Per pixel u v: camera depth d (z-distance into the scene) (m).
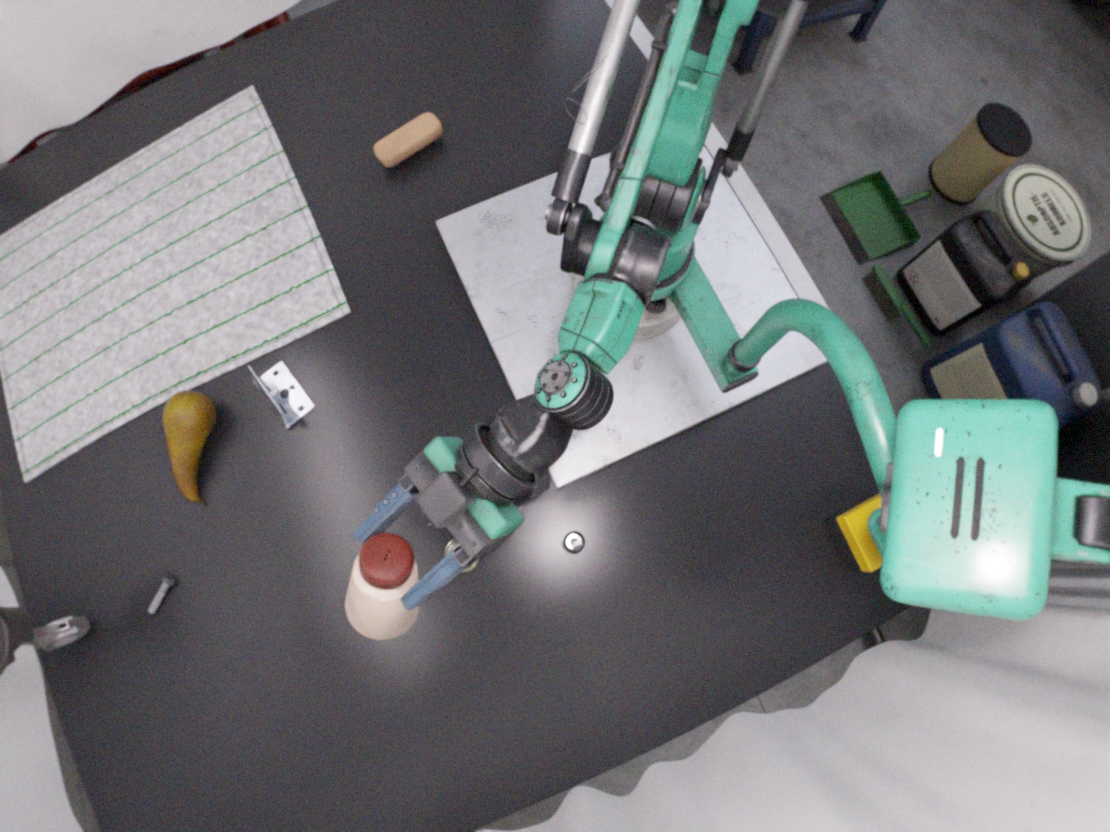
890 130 1.720
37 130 0.780
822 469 0.674
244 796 0.592
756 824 0.413
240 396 0.693
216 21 0.777
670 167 0.449
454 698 0.620
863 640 1.394
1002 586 0.200
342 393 0.693
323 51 0.807
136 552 0.651
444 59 0.800
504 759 0.606
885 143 1.708
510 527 0.379
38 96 0.720
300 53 0.807
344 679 0.623
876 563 0.597
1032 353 1.190
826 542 0.655
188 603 0.639
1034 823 0.274
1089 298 1.194
